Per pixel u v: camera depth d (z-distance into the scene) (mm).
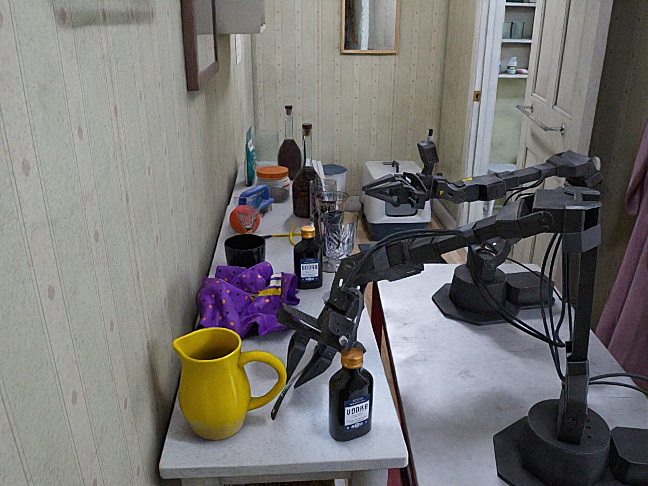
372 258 857
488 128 3280
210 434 794
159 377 857
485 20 3040
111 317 631
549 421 856
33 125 441
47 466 447
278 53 3673
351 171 4025
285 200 1895
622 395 1040
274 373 960
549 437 823
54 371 470
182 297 1068
